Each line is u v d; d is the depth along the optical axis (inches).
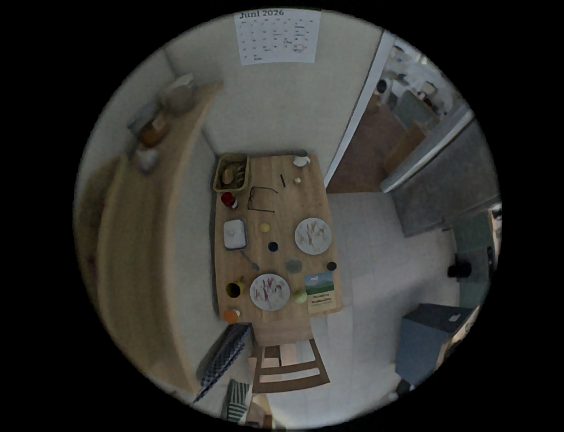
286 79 17.47
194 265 21.43
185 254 19.36
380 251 57.57
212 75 14.09
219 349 18.95
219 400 10.34
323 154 38.92
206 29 5.73
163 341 4.31
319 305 25.43
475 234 37.91
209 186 30.41
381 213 63.31
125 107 5.63
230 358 18.21
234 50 10.76
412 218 51.97
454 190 27.86
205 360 14.52
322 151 37.63
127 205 4.20
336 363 41.05
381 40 7.25
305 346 44.67
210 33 6.65
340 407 28.22
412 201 51.11
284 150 36.40
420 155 37.30
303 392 34.81
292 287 26.67
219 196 32.24
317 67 15.09
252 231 29.93
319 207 31.88
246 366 29.23
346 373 38.43
